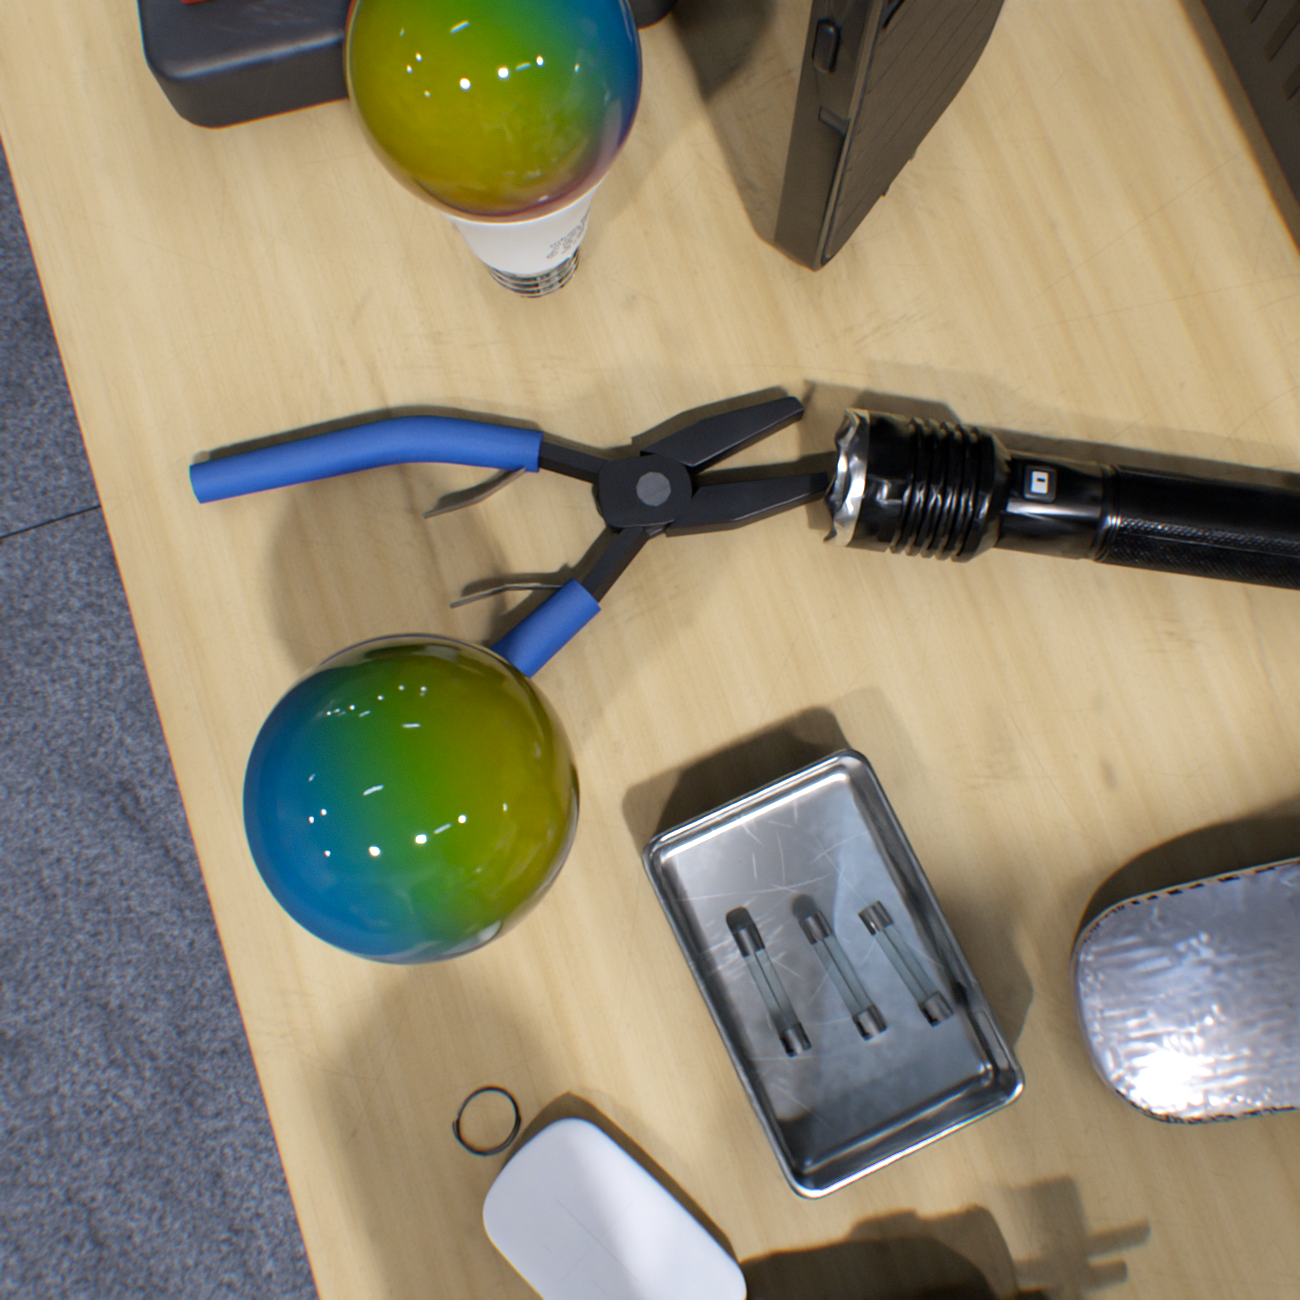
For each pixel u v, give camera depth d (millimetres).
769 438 377
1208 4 389
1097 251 387
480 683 248
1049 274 386
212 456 377
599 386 380
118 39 402
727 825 354
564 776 254
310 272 387
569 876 354
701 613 367
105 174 394
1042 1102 343
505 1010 348
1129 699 362
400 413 379
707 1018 347
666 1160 341
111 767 1203
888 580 369
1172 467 374
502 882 244
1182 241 387
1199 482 348
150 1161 1139
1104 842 355
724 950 348
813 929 342
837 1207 338
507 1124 343
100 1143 1142
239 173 393
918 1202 338
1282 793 357
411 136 276
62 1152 1141
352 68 280
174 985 1167
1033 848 355
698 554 371
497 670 255
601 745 361
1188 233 388
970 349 381
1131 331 382
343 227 390
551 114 273
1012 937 351
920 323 383
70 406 1268
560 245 341
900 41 293
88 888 1183
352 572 370
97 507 1252
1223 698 362
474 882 240
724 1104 343
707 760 360
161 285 387
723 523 362
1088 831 356
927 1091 341
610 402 379
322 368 382
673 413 378
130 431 379
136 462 377
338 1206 339
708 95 397
